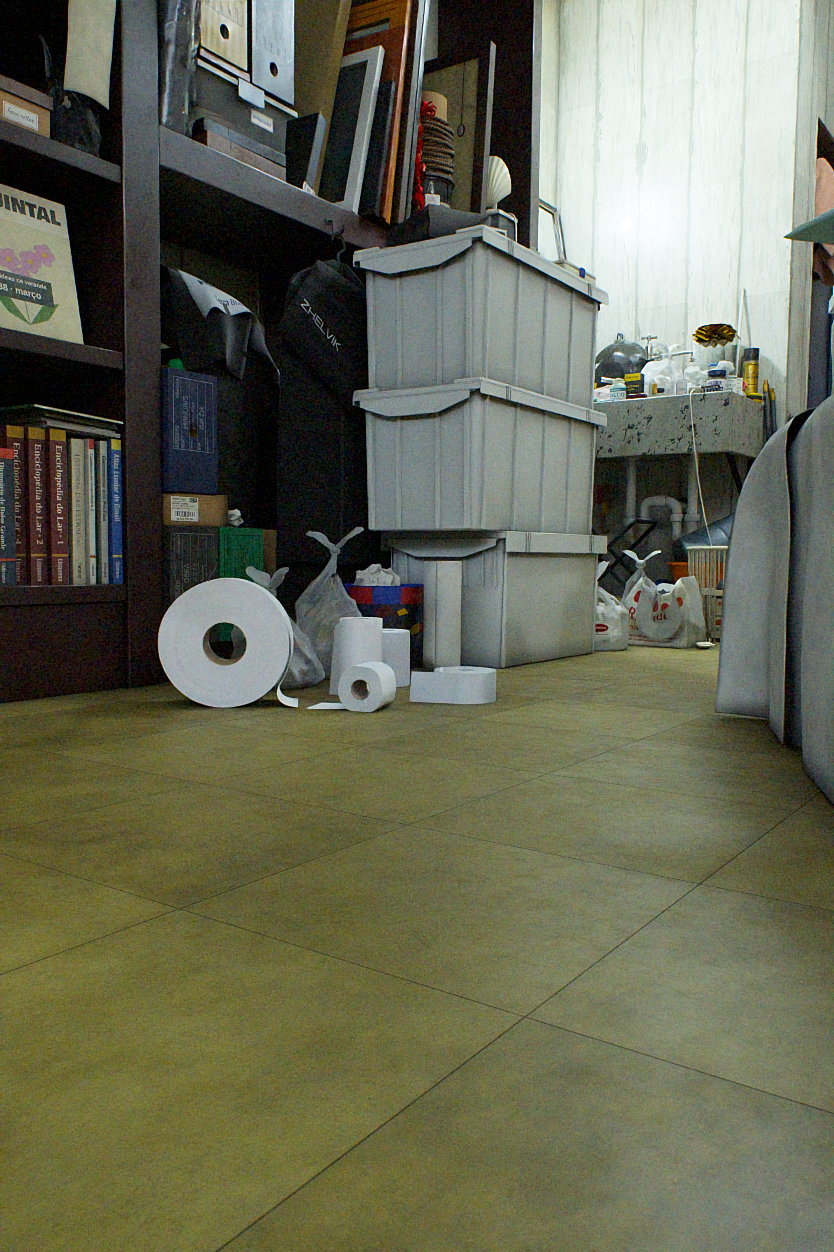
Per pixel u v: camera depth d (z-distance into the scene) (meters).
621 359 3.961
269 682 1.765
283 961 0.665
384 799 1.110
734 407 3.338
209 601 1.744
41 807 1.061
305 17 2.673
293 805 1.079
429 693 1.846
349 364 2.422
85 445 1.915
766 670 1.664
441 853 0.910
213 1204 0.416
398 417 2.370
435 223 2.405
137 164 1.956
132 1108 0.487
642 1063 0.535
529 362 2.446
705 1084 0.514
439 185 2.852
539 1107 0.491
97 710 1.719
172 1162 0.444
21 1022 0.575
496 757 1.348
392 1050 0.547
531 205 3.221
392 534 2.547
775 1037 0.566
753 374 3.626
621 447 3.535
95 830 0.975
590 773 1.253
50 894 0.791
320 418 2.363
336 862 0.880
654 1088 0.510
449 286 2.275
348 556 2.474
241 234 2.431
